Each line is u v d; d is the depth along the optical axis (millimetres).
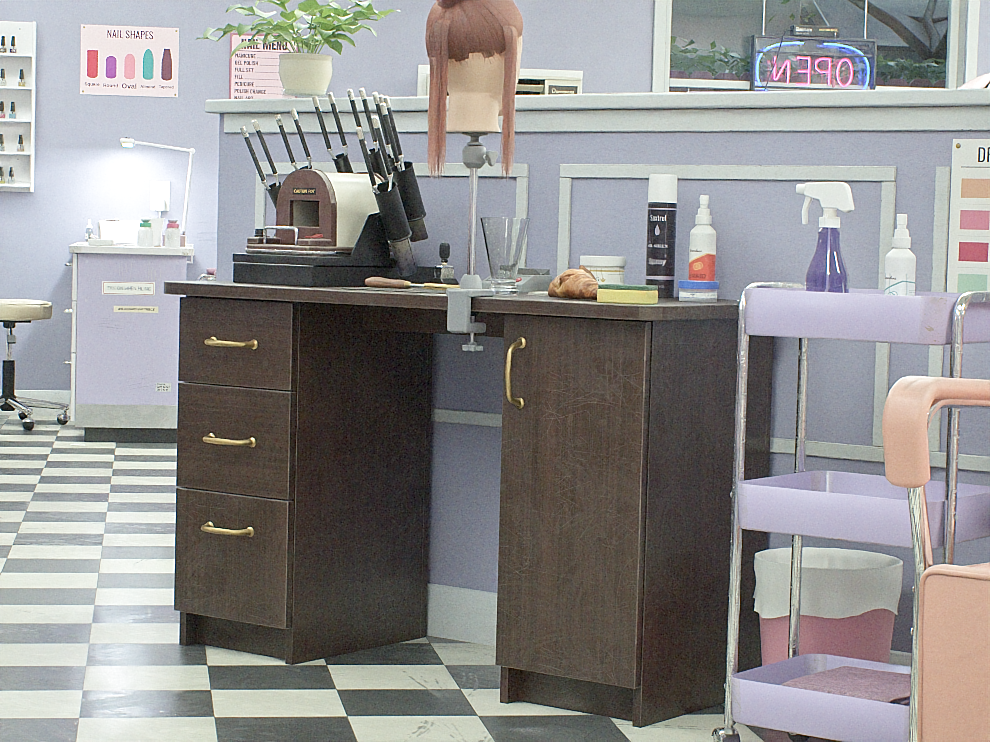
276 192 4794
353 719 4057
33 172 9850
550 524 4125
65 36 9894
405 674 4473
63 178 9932
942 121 4163
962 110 4139
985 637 2996
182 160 10002
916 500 3114
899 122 4214
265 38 4969
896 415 3072
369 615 4722
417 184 4669
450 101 4151
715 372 4185
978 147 4129
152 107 9968
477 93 4123
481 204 4798
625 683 4040
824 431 4336
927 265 4198
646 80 10284
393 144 4605
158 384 8866
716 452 4205
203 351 4621
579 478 4084
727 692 3789
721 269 4458
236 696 4225
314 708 4139
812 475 3949
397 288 4442
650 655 4061
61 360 9981
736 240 4436
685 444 4115
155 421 8873
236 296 4514
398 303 4272
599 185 4621
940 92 4144
